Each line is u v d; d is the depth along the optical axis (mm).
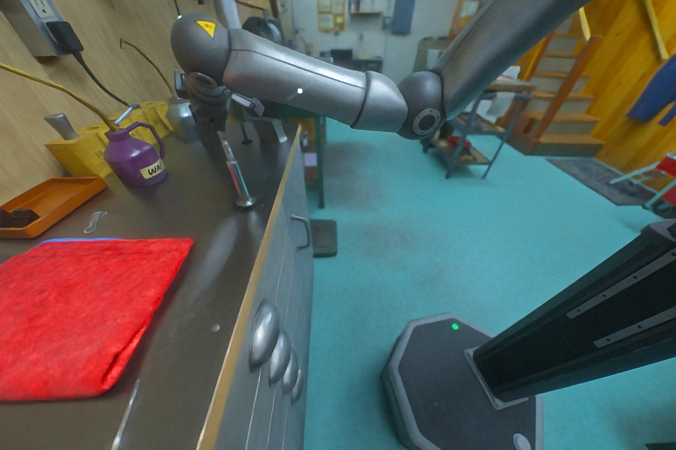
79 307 211
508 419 638
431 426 628
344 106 297
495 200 1928
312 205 1839
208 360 194
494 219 1732
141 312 210
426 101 294
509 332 593
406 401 673
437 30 4213
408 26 4091
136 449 150
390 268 1366
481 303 1194
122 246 282
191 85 289
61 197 370
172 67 758
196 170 453
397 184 2103
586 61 1969
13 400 160
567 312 437
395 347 865
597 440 776
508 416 643
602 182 2192
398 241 1540
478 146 2836
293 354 475
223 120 391
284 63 258
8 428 154
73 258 254
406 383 707
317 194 1961
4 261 271
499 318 1131
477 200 1924
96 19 497
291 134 610
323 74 274
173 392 176
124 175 381
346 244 1513
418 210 1805
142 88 634
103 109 521
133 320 203
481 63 260
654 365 957
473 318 1131
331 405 862
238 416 229
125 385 178
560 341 456
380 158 2520
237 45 247
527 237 1584
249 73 254
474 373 728
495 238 1572
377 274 1332
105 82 525
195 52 231
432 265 1386
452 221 1707
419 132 327
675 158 1395
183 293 243
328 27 4136
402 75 4748
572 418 826
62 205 333
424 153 2641
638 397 870
